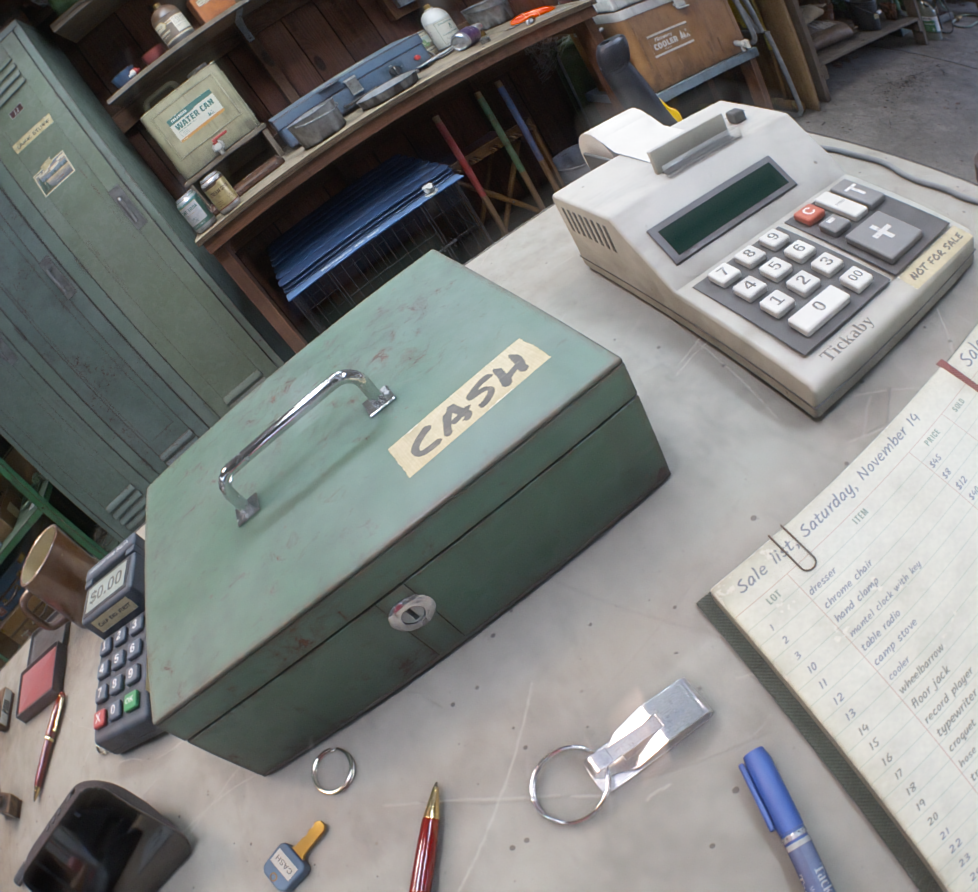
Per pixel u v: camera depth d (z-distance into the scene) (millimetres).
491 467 272
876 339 282
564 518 306
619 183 419
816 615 223
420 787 275
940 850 123
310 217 2035
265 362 1854
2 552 1728
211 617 295
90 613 444
